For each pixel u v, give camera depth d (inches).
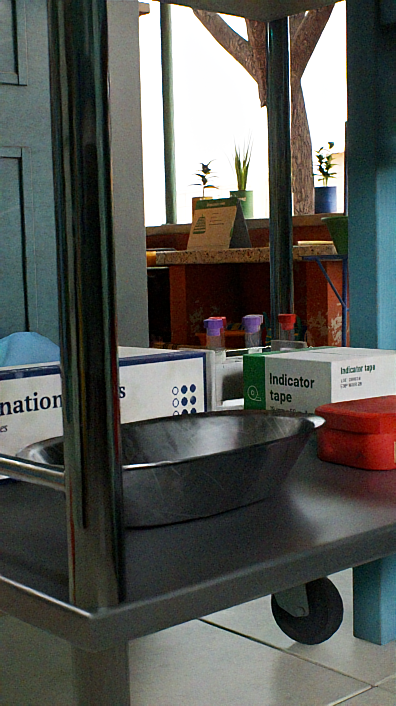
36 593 16.34
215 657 38.85
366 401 27.32
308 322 154.72
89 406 15.21
